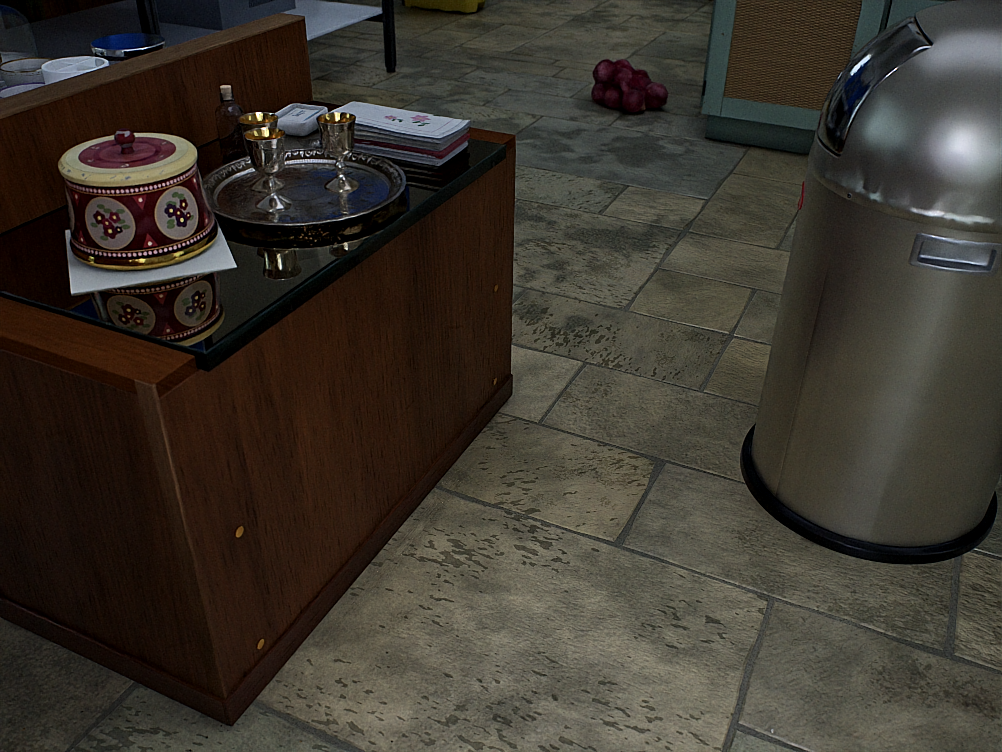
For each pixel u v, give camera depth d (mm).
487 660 1223
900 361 1227
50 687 1177
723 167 2773
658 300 2066
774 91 2776
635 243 2316
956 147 1078
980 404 1246
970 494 1348
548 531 1432
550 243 2308
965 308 1164
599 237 2342
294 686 1184
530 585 1336
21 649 1227
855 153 1165
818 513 1409
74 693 1170
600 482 1533
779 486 1458
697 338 1929
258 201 1195
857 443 1316
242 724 1135
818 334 1298
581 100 3320
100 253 1028
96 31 3127
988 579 1360
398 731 1130
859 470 1334
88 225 1018
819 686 1195
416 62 3720
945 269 1142
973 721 1154
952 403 1241
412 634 1257
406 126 1358
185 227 1048
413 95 3342
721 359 1861
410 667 1211
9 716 1140
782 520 1450
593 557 1386
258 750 1106
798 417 1378
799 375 1355
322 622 1273
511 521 1450
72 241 1054
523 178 2675
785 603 1317
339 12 3425
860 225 1186
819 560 1388
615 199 2558
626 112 3216
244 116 1216
